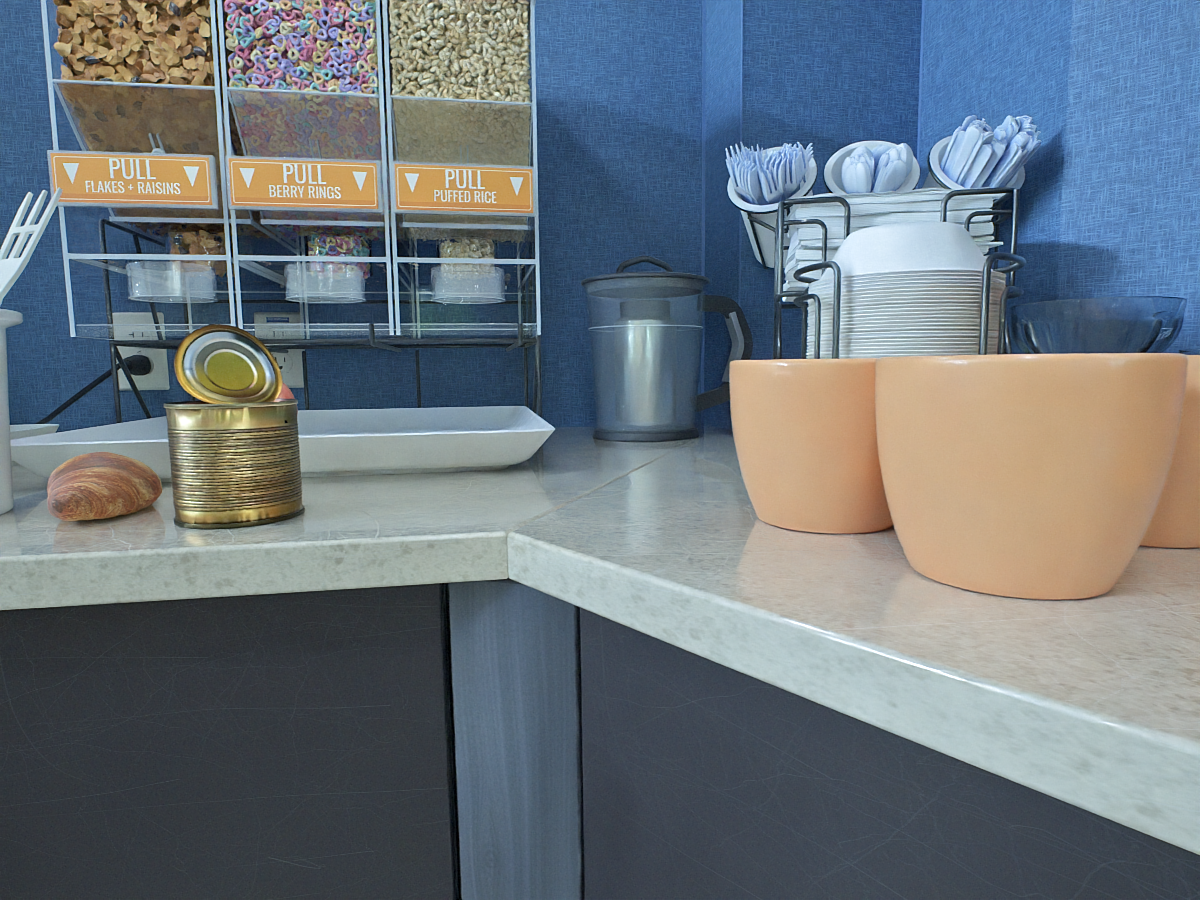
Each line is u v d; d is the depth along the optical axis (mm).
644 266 1142
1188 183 699
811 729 292
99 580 376
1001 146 755
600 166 1110
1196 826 174
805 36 984
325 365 1069
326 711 432
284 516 450
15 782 403
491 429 978
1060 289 795
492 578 417
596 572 353
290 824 436
